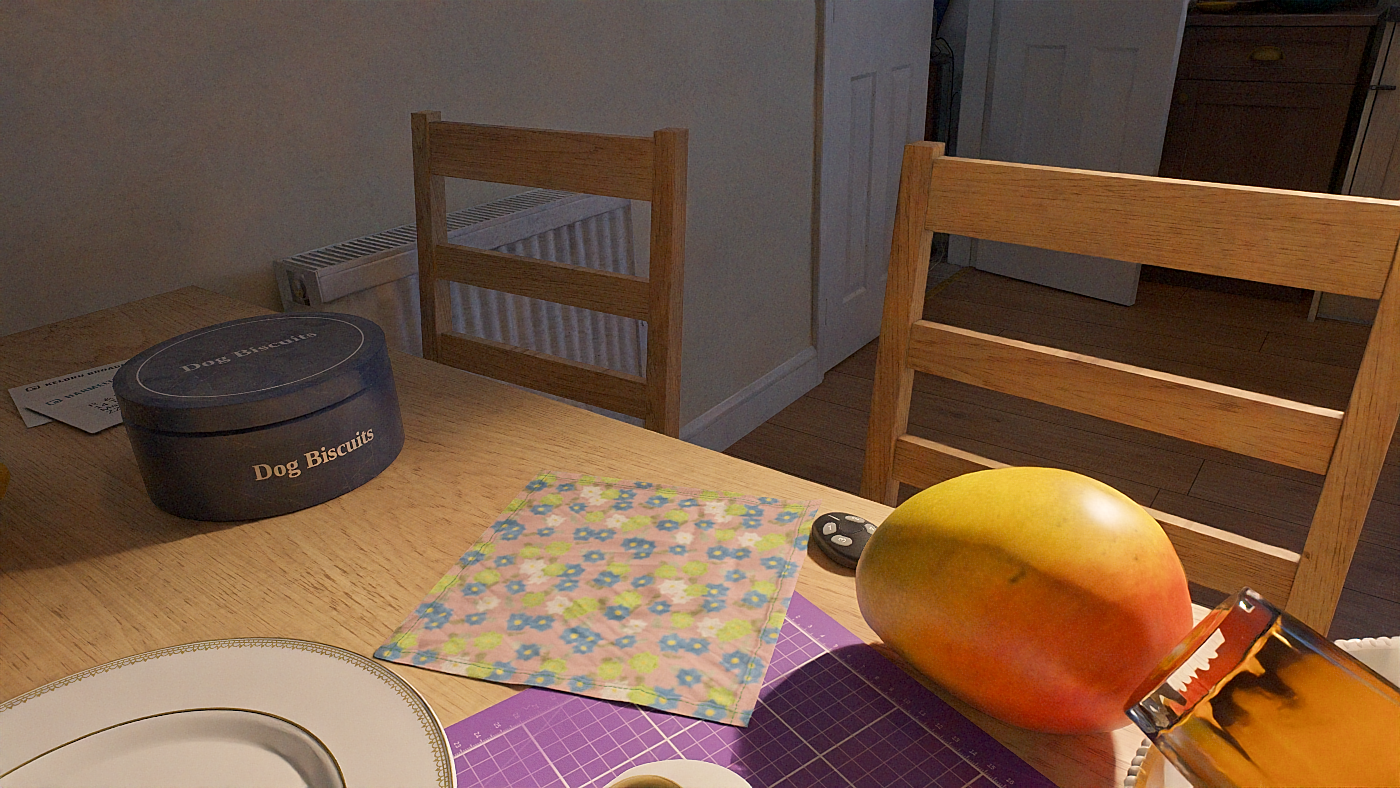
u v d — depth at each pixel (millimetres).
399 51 1310
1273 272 690
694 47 1836
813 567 547
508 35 1458
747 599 516
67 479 679
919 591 406
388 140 1328
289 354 655
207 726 428
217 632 512
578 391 1143
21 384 847
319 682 441
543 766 415
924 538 413
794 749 418
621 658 475
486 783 407
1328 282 669
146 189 1085
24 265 1005
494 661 481
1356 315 2858
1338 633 1582
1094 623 366
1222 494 1994
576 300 1106
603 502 620
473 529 598
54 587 557
